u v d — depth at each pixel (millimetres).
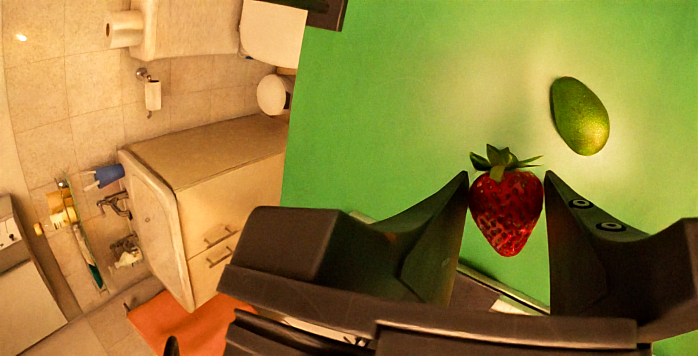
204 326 1012
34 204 631
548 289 364
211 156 980
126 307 969
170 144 985
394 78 376
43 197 658
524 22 276
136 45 698
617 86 247
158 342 887
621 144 264
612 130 265
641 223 274
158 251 1084
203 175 867
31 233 640
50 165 655
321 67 422
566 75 274
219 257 1043
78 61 620
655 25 197
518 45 289
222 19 850
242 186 1008
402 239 68
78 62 621
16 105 483
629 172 267
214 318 1058
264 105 1209
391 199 442
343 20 376
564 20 252
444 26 321
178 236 807
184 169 869
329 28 381
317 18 383
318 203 517
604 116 229
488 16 292
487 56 311
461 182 123
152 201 983
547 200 117
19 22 390
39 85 532
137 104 881
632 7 205
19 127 515
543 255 354
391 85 382
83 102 693
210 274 1030
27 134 548
